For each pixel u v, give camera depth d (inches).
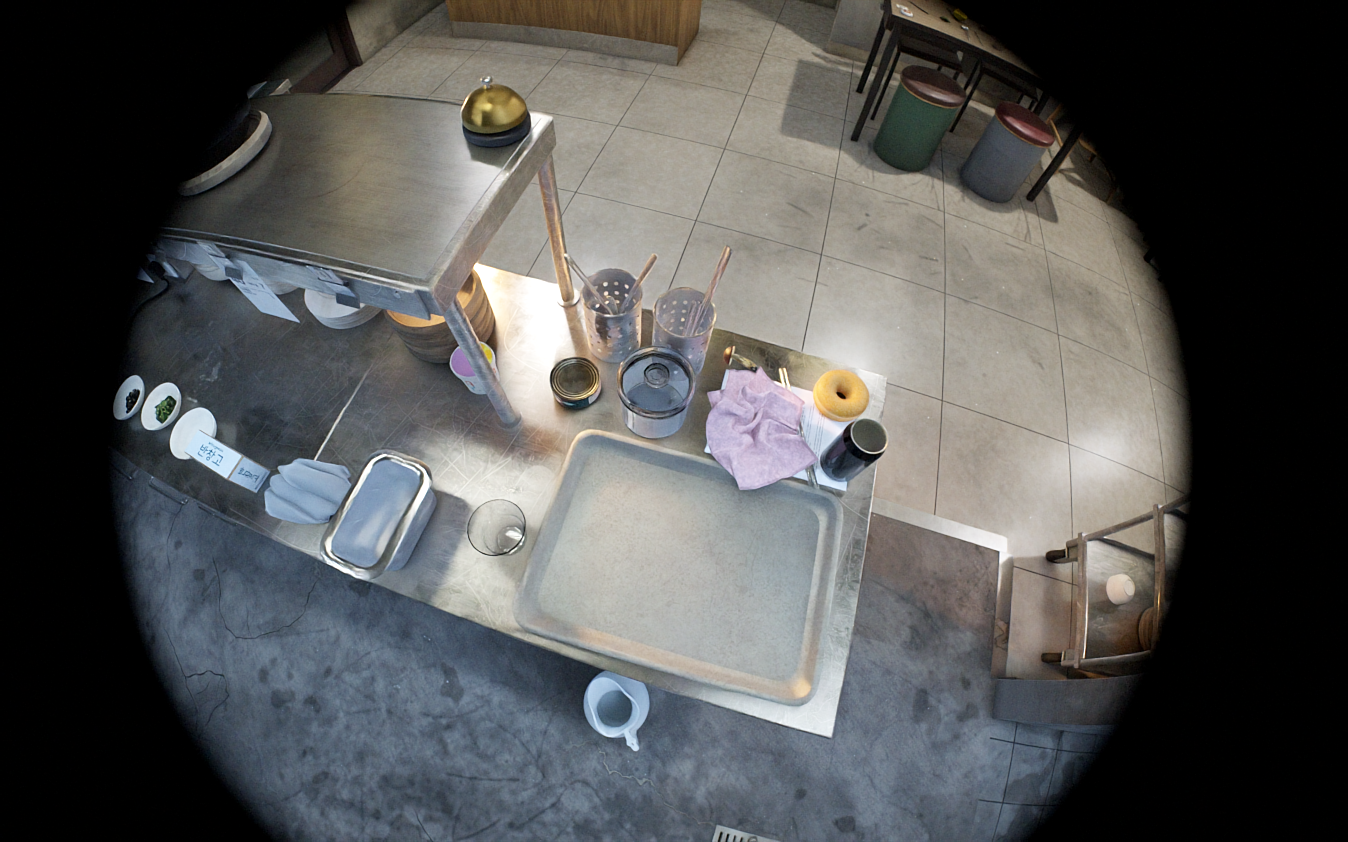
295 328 33.19
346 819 47.34
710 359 33.18
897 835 48.82
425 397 31.25
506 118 20.16
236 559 58.27
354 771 49.58
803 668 25.35
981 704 54.70
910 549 62.37
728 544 28.04
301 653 54.33
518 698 53.89
